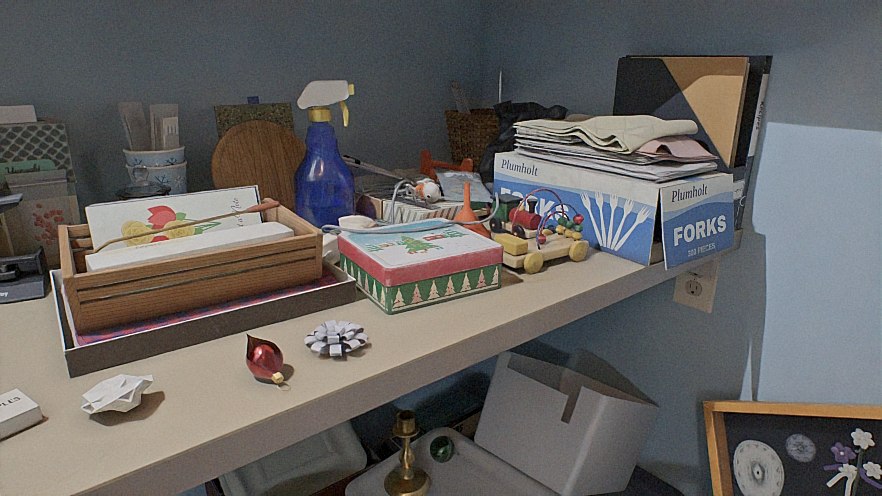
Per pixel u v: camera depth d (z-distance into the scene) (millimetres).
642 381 1246
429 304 686
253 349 520
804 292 950
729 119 898
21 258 707
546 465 1017
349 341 569
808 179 911
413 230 779
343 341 572
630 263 832
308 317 656
